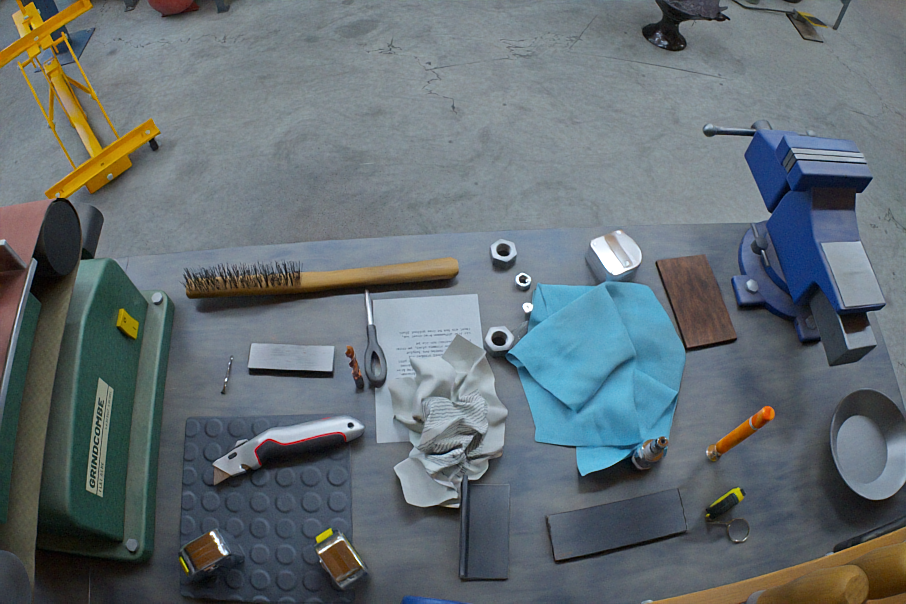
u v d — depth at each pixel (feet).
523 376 2.281
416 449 2.133
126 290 2.112
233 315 2.413
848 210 2.107
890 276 5.966
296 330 2.380
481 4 8.238
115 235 6.235
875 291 1.960
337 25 7.995
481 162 6.671
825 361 2.289
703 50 7.864
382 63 7.537
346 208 6.361
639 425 2.149
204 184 6.563
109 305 1.964
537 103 7.158
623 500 2.022
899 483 1.874
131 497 1.932
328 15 8.132
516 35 7.854
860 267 2.014
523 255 2.551
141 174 6.673
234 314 2.415
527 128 6.940
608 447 2.138
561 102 7.176
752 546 1.925
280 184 6.536
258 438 2.077
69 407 1.653
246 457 2.052
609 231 2.614
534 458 2.128
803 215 2.152
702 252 2.563
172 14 8.366
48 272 1.633
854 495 1.986
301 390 2.257
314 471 2.090
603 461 2.101
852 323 2.000
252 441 2.076
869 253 6.126
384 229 6.225
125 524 1.880
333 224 6.260
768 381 2.254
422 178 6.556
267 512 2.011
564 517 1.999
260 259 2.545
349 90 7.280
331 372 2.273
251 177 6.596
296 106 7.155
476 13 8.116
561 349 2.292
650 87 7.376
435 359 2.245
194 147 6.859
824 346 2.118
